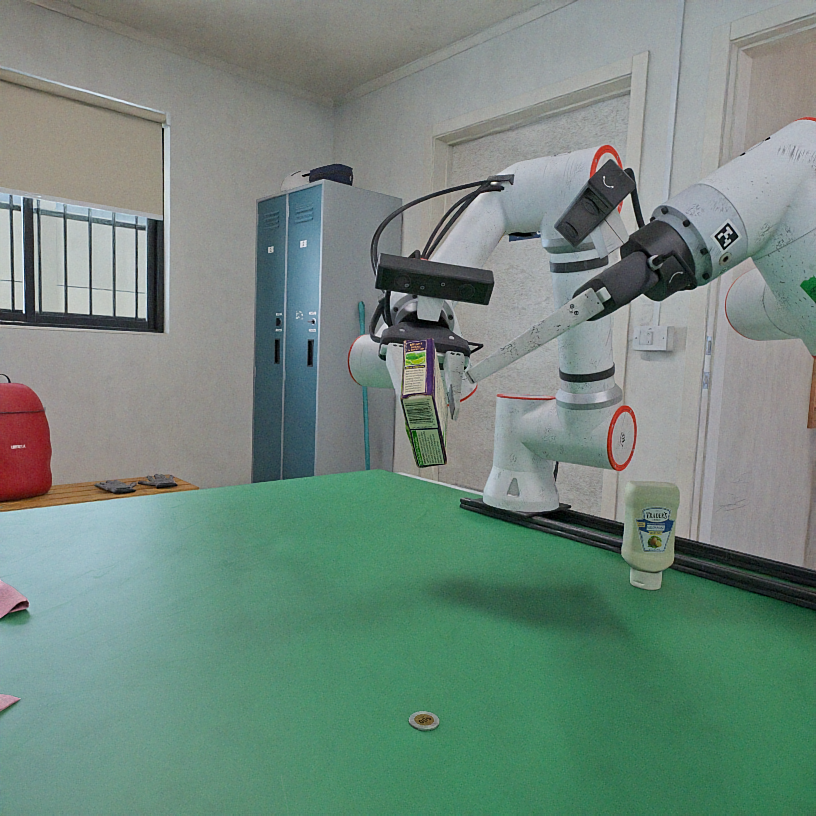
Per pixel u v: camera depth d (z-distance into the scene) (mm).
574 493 2563
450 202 3023
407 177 3077
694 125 2060
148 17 2683
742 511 2533
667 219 539
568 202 997
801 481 2960
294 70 3125
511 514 1221
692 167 2068
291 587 848
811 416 2925
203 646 674
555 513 1270
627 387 2258
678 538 1087
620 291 510
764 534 2714
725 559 1025
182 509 1224
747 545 2600
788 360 2707
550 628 753
